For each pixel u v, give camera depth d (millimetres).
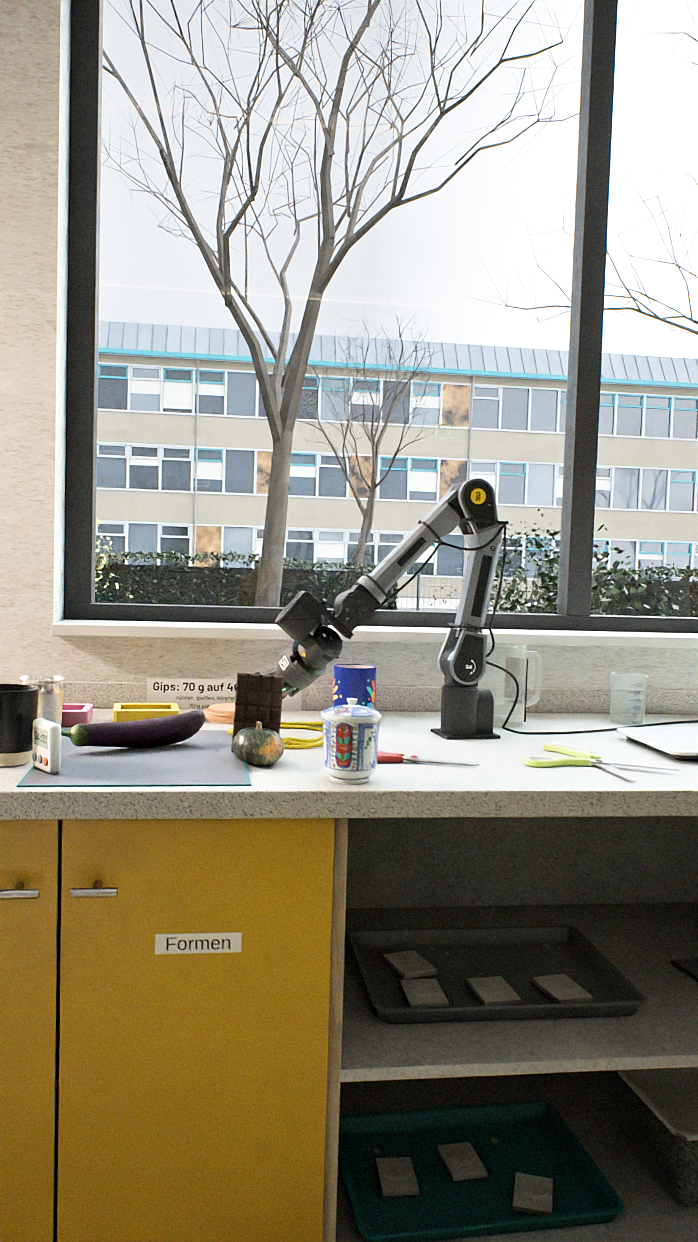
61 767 1254
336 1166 1262
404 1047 1331
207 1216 1223
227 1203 1225
